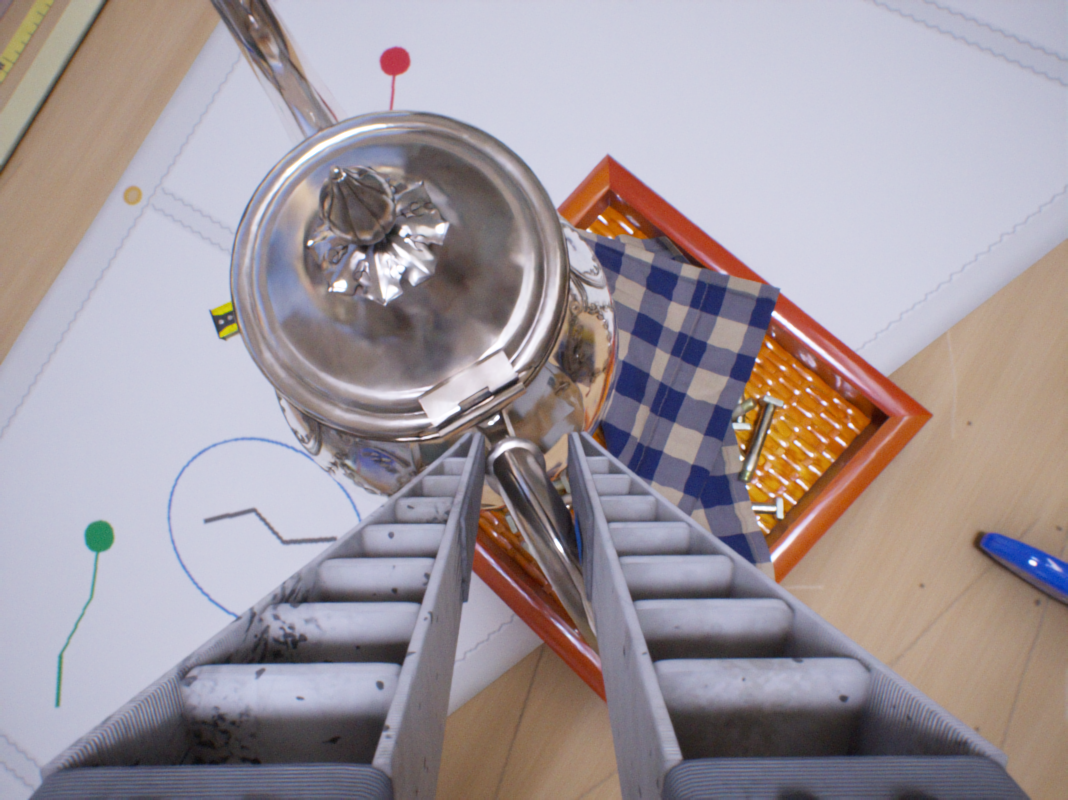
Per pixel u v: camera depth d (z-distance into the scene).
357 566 0.090
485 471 0.162
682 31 0.465
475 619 0.438
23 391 0.498
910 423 0.378
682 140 0.456
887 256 0.431
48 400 0.495
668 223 0.409
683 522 0.105
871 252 0.432
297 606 0.079
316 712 0.067
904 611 0.406
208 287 0.489
